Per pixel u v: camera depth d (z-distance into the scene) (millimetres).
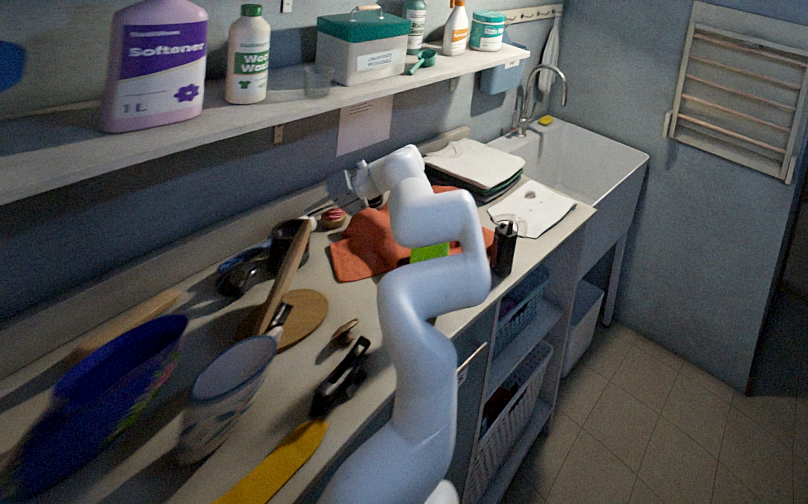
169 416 1029
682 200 2316
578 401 2075
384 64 1386
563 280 1862
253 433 991
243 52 1088
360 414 1008
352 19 1351
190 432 945
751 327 2204
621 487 1844
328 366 1083
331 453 961
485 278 847
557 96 2598
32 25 999
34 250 1104
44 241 1106
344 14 1389
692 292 2321
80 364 996
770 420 2165
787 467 2032
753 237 2177
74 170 864
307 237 1231
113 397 968
